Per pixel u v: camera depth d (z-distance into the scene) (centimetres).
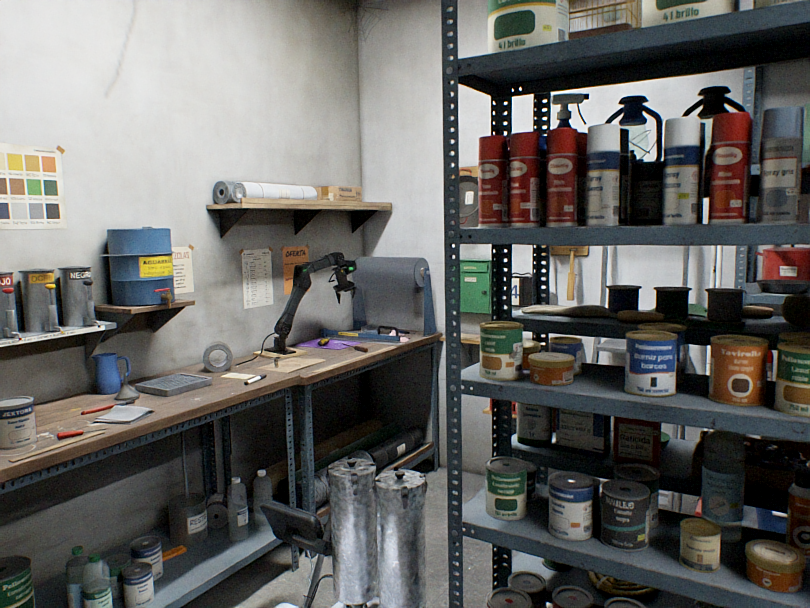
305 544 241.4
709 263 302.7
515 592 158.8
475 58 133.0
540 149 139.4
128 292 244.9
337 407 391.5
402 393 404.5
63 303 234.2
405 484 193.5
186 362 292.1
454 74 135.6
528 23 130.5
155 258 247.1
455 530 148.8
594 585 172.1
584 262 333.9
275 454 345.9
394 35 377.7
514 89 159.4
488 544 299.4
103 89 251.3
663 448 170.0
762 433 112.8
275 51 331.4
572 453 167.7
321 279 372.4
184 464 266.0
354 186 395.6
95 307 249.7
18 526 231.3
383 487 192.0
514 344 141.4
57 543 244.1
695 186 119.3
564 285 341.0
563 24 133.2
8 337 212.8
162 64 273.7
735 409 116.9
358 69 393.3
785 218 110.4
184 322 290.0
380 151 392.2
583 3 319.1
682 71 139.1
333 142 375.9
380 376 412.1
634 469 147.1
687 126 117.6
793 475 141.0
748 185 121.6
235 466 321.2
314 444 374.1
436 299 383.5
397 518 191.7
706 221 301.3
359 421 412.3
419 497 193.8
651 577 126.1
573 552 134.2
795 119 108.4
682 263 308.9
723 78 290.7
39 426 207.1
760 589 118.5
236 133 311.3
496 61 130.7
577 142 130.2
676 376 135.8
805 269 260.9
